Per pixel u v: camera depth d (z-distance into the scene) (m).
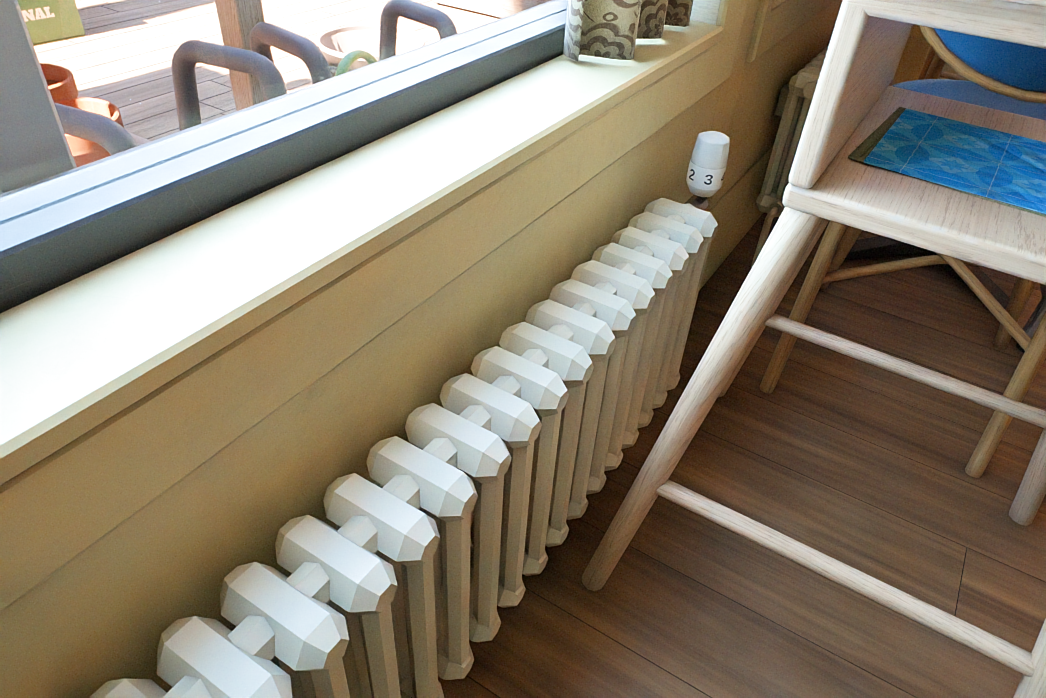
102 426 0.403
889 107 0.783
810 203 0.615
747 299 0.686
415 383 0.687
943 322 1.498
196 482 0.487
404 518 0.540
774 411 1.256
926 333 1.464
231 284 0.474
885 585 0.747
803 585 0.986
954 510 1.105
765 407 1.263
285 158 0.586
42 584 0.412
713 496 1.099
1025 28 0.476
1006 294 1.542
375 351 0.609
